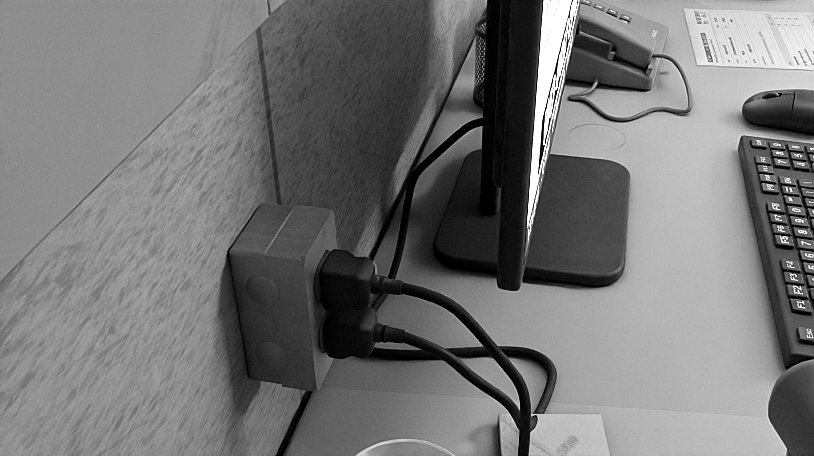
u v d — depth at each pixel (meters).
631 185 0.938
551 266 0.800
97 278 0.381
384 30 0.804
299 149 0.615
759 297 0.779
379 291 0.531
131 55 0.215
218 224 0.497
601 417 0.650
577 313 0.765
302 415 0.672
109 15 0.204
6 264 0.178
